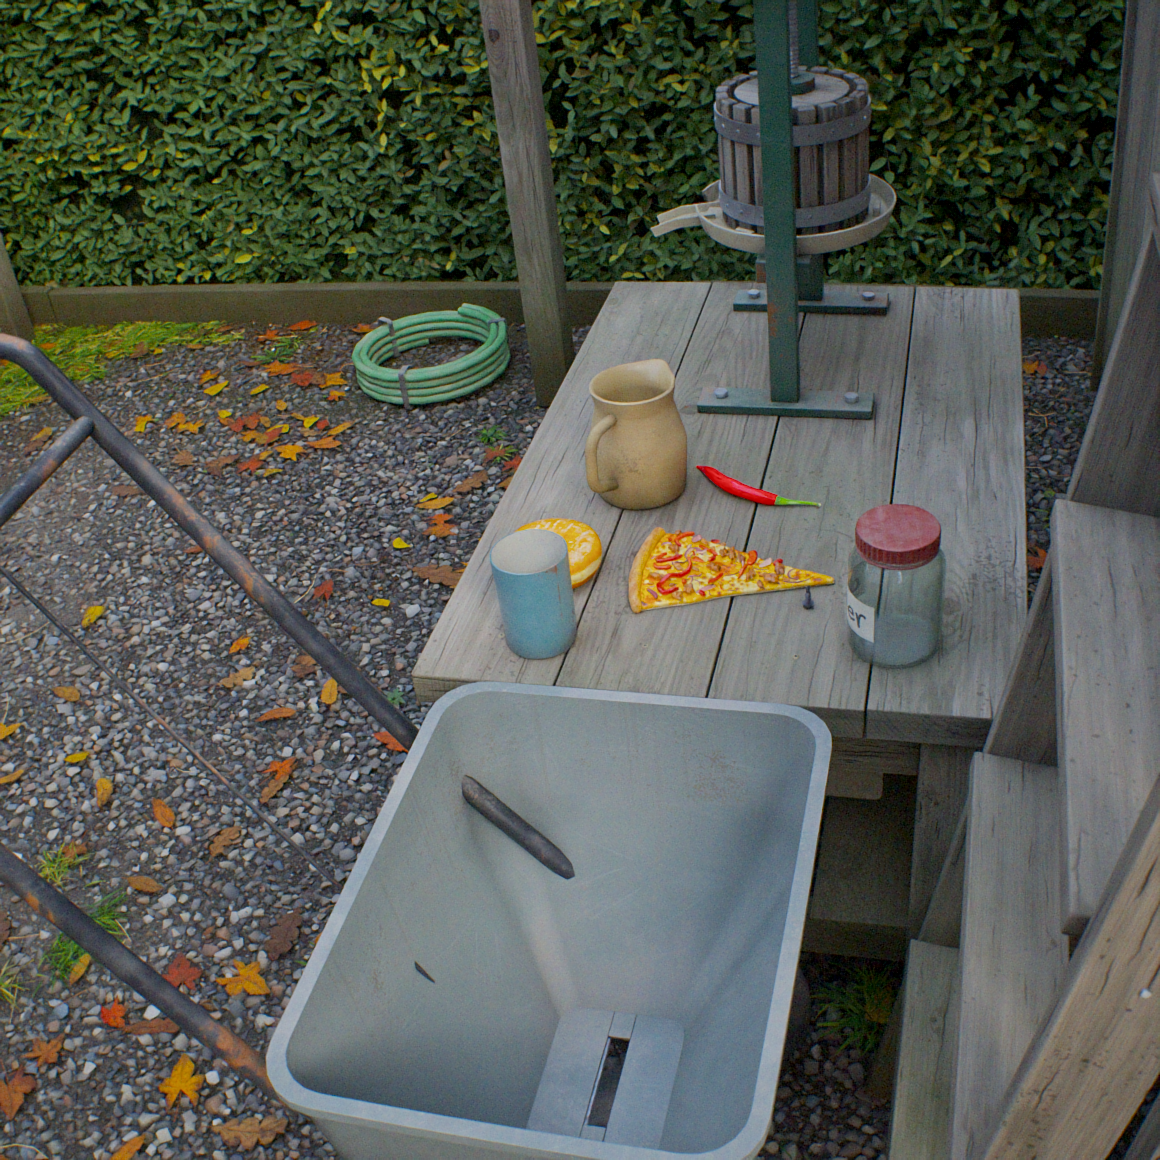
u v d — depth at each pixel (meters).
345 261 3.291
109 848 1.858
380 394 2.773
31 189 3.285
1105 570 0.870
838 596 1.293
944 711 1.152
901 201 2.853
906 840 1.475
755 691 1.199
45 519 2.579
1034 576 2.126
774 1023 0.877
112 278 3.351
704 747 1.151
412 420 2.720
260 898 1.761
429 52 2.874
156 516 2.544
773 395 1.565
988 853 1.007
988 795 1.053
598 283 2.948
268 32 2.936
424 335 2.962
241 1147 1.459
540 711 1.173
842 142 1.454
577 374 1.699
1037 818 1.036
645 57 2.696
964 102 2.657
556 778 1.212
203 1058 1.563
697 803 1.188
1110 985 0.649
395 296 3.054
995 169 2.707
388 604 2.228
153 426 2.832
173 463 2.696
